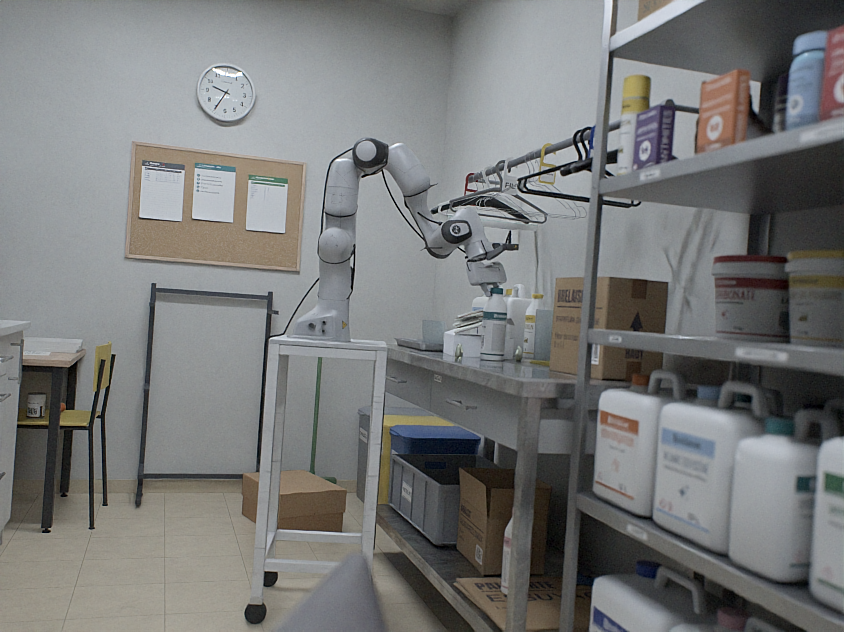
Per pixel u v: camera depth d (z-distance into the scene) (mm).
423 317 4725
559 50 3376
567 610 1986
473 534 2741
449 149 4635
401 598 2998
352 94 4561
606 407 1920
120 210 4225
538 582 2552
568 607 1984
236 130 4383
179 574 3095
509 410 2151
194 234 4324
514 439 2110
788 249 2066
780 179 1634
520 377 2125
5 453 3119
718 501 1528
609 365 2244
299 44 4467
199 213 4325
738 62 1987
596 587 1948
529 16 3689
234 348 4415
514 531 2076
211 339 4378
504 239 3796
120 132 4213
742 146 1490
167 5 4262
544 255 3384
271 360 2656
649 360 2291
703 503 1562
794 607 1305
